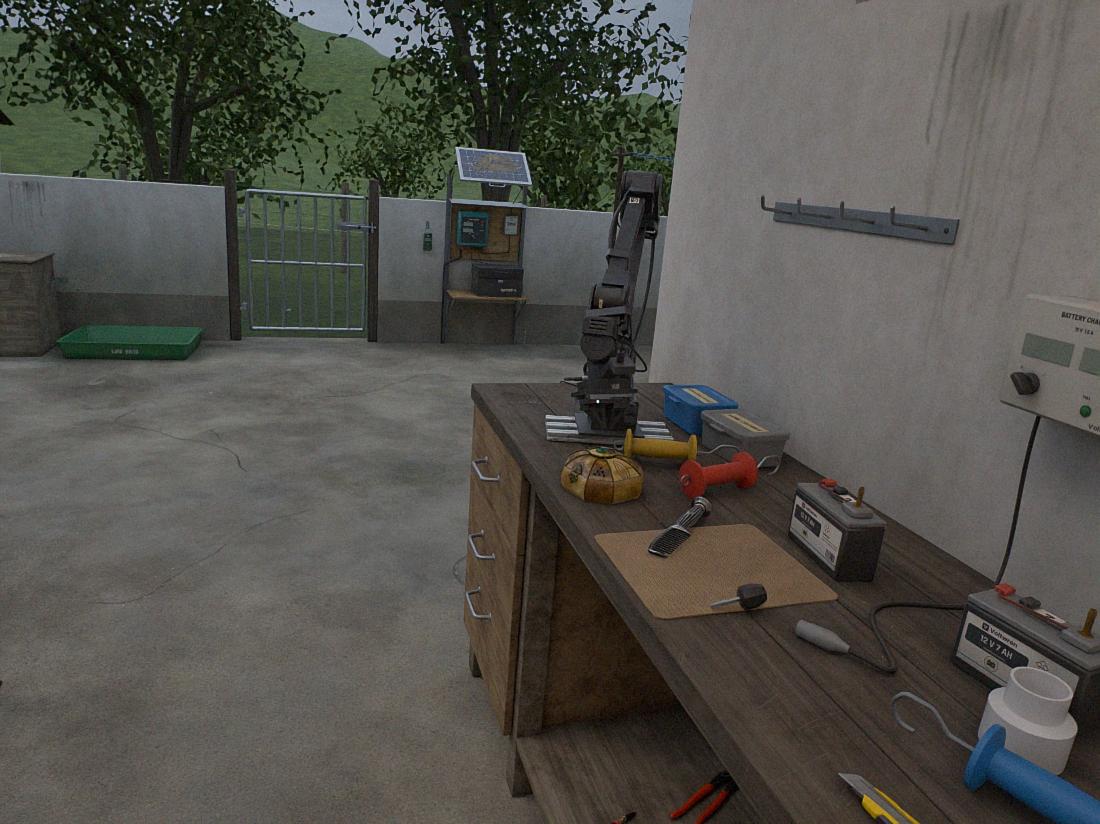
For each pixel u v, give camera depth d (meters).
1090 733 0.816
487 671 1.898
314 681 2.116
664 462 1.535
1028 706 0.748
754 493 1.413
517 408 1.812
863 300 1.415
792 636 0.959
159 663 2.133
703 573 1.096
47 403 4.161
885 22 1.346
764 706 0.823
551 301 6.573
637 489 1.333
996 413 1.141
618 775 1.639
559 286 6.554
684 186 2.083
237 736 1.889
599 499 1.308
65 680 2.029
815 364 1.554
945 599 1.080
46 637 2.199
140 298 5.618
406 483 3.501
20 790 1.669
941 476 1.244
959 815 0.691
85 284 5.482
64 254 5.386
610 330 1.306
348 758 1.850
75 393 4.366
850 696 0.850
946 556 1.216
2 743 1.795
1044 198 1.059
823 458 1.533
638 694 1.824
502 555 1.730
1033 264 1.077
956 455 1.214
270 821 1.652
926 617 1.028
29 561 2.588
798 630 0.950
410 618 2.453
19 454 3.459
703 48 1.970
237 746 1.856
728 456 1.559
